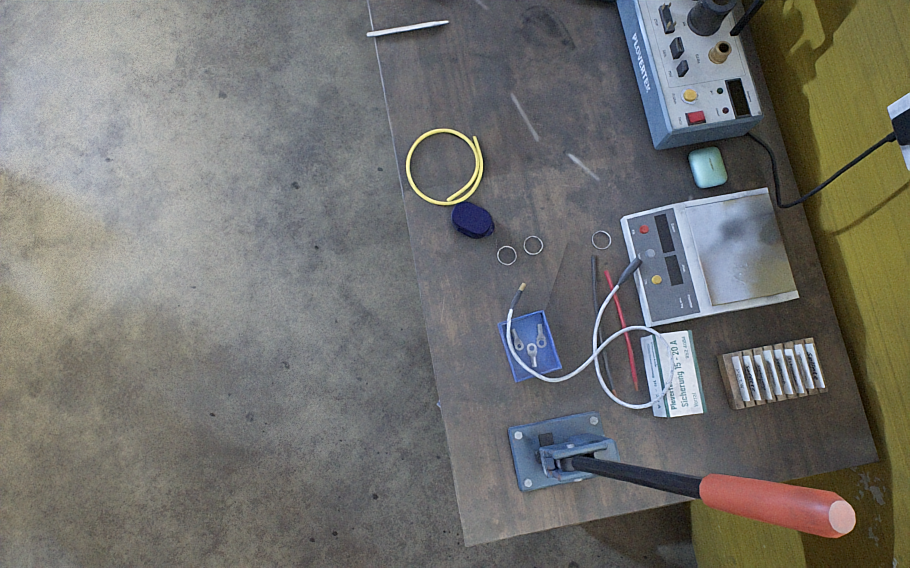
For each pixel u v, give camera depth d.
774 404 0.839
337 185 1.781
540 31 0.935
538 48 0.929
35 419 1.640
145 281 1.715
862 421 0.838
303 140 1.804
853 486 0.924
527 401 0.832
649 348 0.820
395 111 0.905
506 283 0.861
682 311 0.822
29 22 1.851
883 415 0.834
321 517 1.612
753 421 0.834
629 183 0.893
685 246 0.831
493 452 0.818
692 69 0.855
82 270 1.717
